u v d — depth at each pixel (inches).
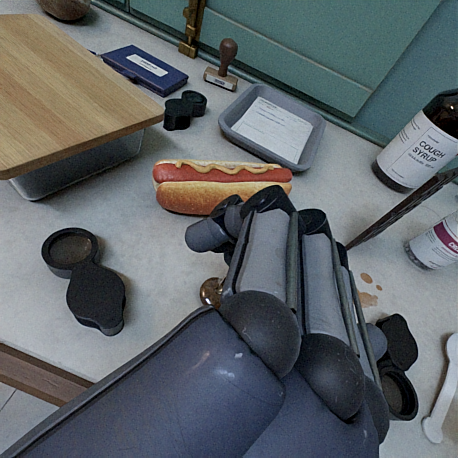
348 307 2.36
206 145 13.26
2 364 6.13
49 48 9.81
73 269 7.01
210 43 17.98
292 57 17.07
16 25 10.02
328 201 13.65
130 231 9.16
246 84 18.73
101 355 6.82
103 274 7.17
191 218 10.30
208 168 9.27
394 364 8.30
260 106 16.74
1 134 6.92
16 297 6.99
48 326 6.84
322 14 15.30
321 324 2.08
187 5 16.81
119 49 15.06
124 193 10.02
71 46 10.34
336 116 19.30
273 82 18.81
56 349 6.61
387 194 15.86
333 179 15.01
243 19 16.67
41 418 31.16
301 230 2.69
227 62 16.09
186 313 8.11
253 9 16.14
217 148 13.39
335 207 13.54
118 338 7.16
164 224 9.75
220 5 16.52
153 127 12.81
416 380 9.18
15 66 8.65
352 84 17.12
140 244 8.99
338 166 16.02
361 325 3.01
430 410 8.70
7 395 31.41
